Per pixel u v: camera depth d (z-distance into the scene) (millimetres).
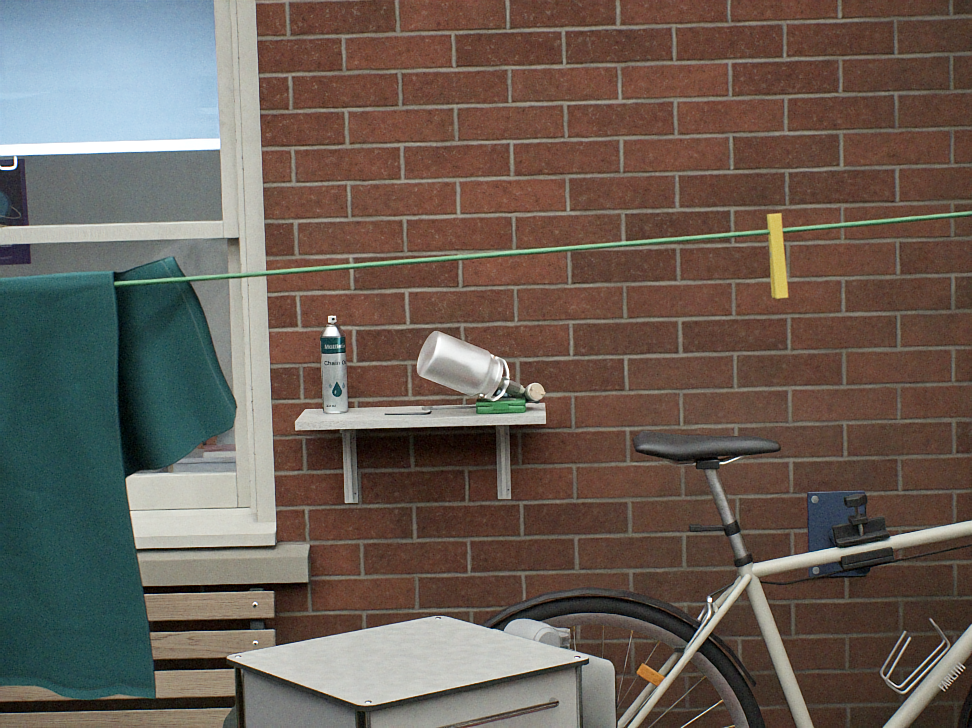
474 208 4381
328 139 4373
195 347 1897
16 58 4655
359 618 4474
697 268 4384
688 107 4351
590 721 3637
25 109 4666
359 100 4364
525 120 4361
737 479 4427
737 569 4446
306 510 4453
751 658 4465
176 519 4544
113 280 1861
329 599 4471
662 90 4348
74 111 4664
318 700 3359
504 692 3410
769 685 4469
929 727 4471
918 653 4456
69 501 1912
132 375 1897
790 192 4364
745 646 4462
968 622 4447
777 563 4057
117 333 1869
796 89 4342
